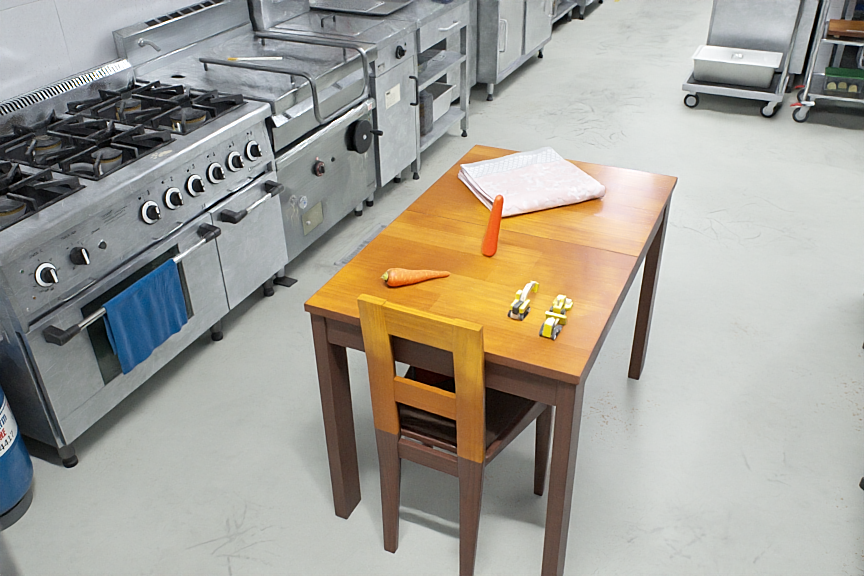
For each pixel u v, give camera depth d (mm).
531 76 5821
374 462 2527
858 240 3684
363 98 3387
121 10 3160
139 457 2563
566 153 4603
